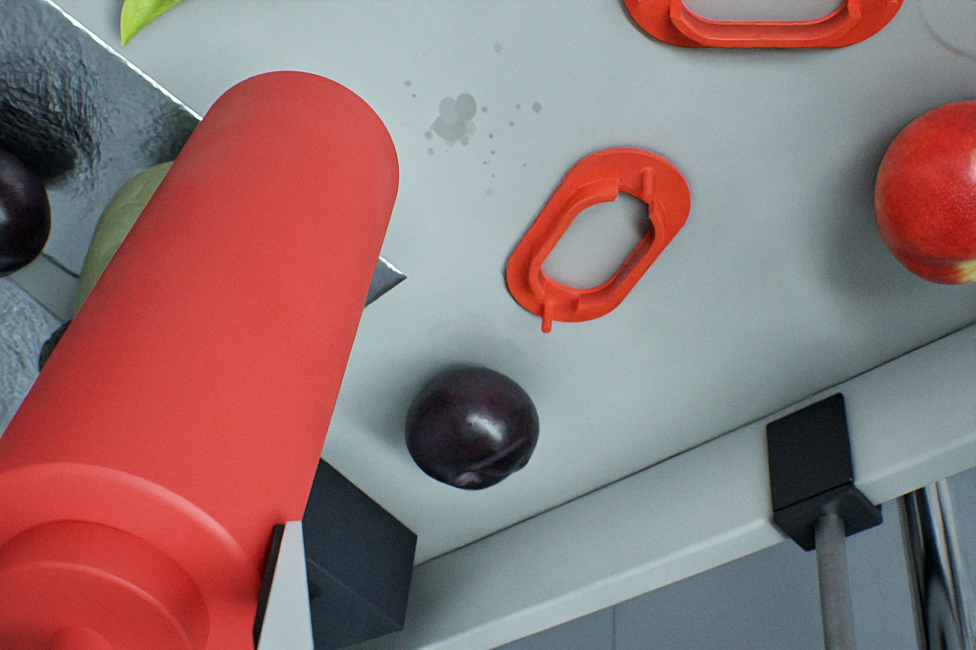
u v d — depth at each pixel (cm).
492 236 51.6
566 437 60.5
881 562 98.1
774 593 103.7
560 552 62.1
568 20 43.9
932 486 64.1
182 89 47.4
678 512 58.1
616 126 47.0
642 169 47.9
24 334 58.4
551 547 62.8
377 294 54.5
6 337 58.7
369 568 63.0
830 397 55.2
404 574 65.2
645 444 60.4
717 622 106.0
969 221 41.0
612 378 57.2
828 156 47.2
